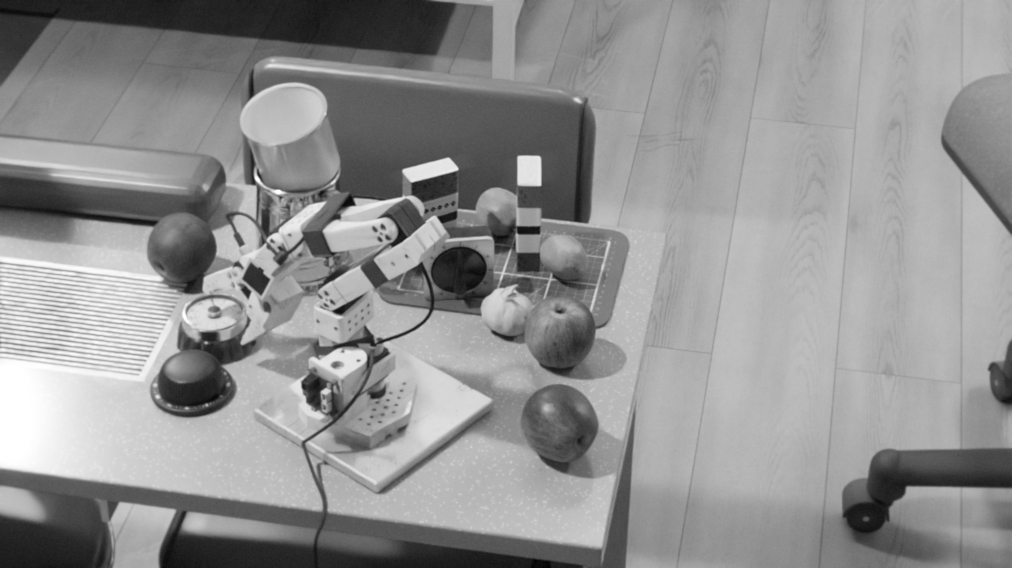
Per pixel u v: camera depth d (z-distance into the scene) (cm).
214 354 200.1
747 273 345.2
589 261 215.4
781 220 358.2
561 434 185.5
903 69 401.8
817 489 301.3
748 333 331.6
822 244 352.5
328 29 410.8
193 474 187.6
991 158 261.6
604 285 212.0
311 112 207.1
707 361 325.5
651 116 385.8
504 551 182.9
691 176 369.2
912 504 298.9
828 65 402.6
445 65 400.0
